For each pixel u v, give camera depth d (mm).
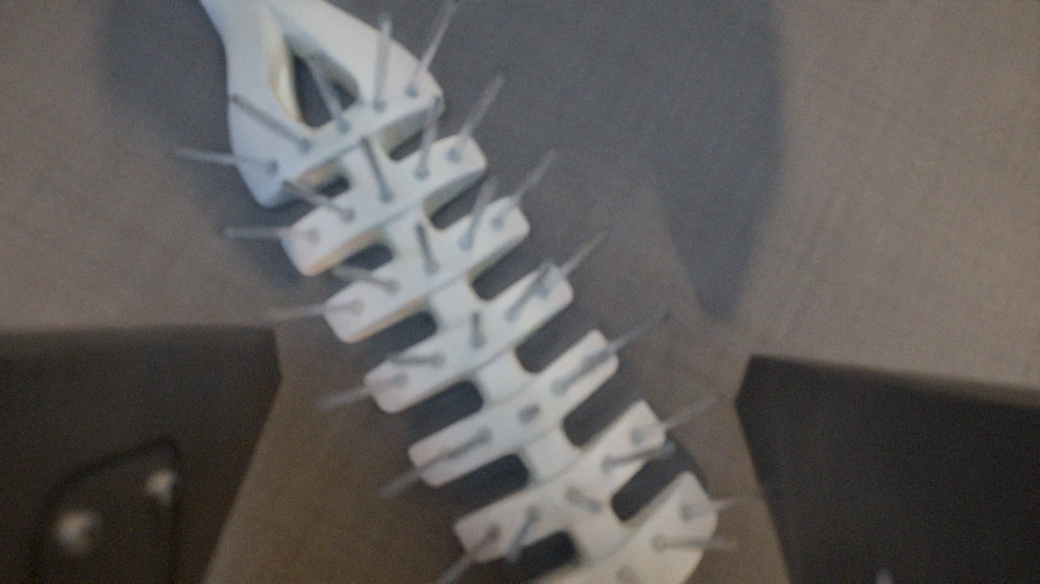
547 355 126
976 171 137
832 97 139
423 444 116
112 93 132
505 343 115
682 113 137
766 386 103
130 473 66
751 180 135
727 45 140
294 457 120
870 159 137
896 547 69
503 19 139
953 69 142
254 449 101
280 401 122
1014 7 145
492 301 117
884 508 71
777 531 96
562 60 138
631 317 128
